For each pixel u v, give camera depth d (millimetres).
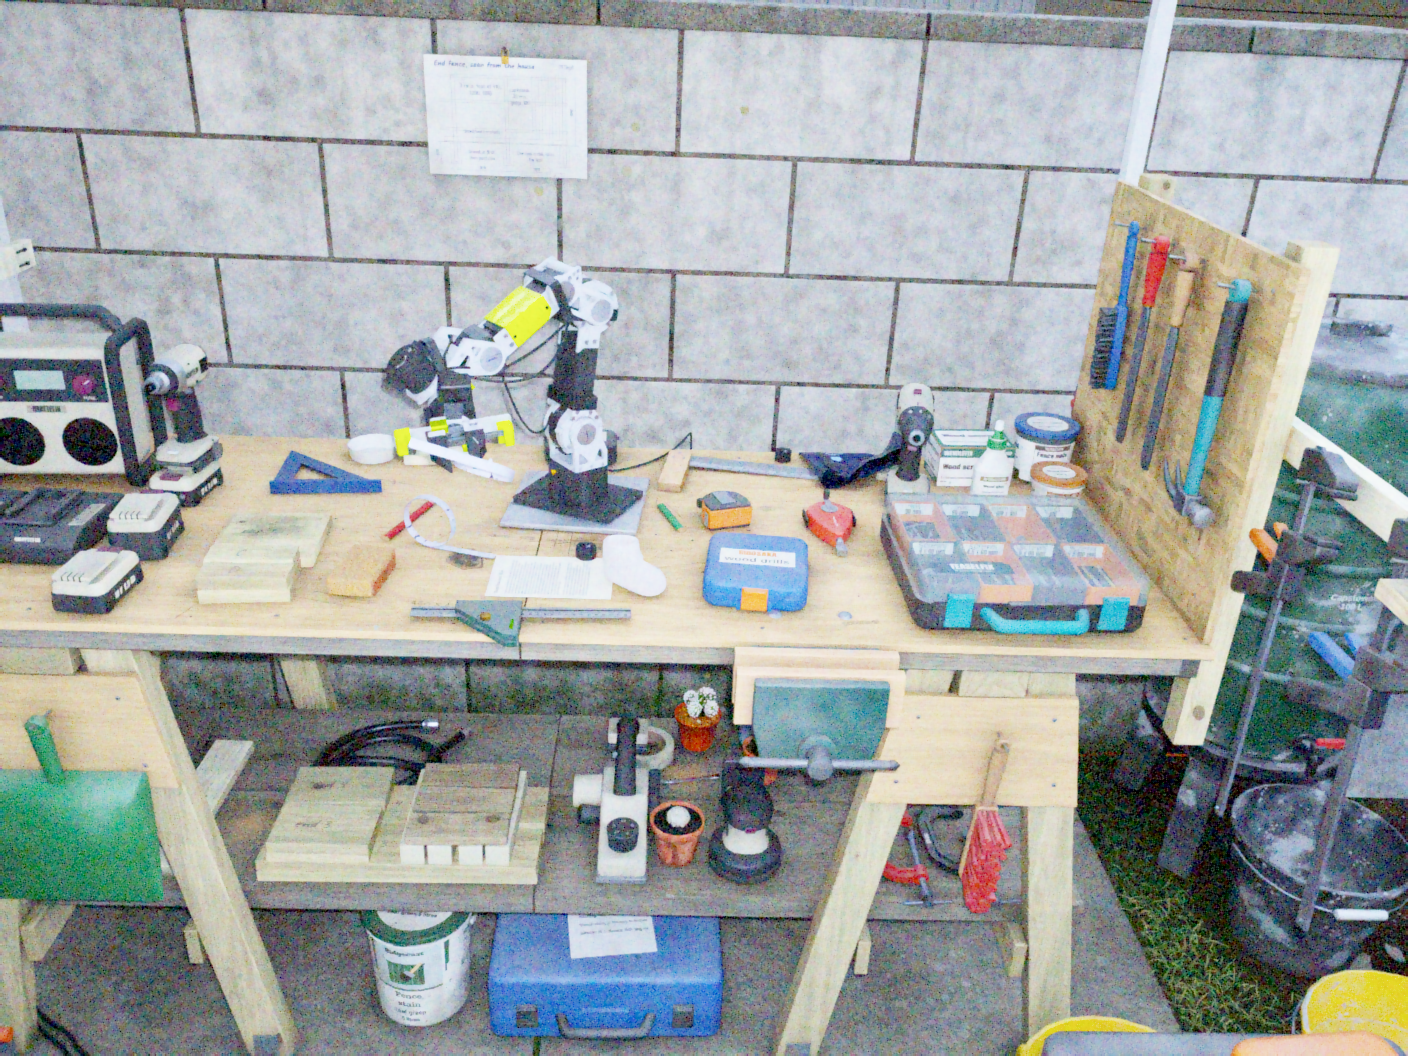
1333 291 2365
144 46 2129
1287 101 2205
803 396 2443
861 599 1692
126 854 1687
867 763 1506
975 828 1730
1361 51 2162
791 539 1767
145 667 1648
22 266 2055
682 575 1737
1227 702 2297
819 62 2161
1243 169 2258
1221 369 1523
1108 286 1991
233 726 2258
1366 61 2176
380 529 1834
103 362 1840
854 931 1861
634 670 2730
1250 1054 1176
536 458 2120
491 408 2443
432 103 2165
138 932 2197
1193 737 1719
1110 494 1956
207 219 2266
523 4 2103
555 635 1568
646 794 1974
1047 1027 1792
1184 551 1676
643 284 2335
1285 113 2214
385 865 1881
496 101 2166
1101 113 2208
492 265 2317
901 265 2327
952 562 1731
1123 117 2212
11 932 1832
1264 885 2163
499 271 2319
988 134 2221
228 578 1595
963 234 2302
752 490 2029
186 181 2234
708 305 2355
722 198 2265
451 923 1963
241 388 2415
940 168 2247
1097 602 1616
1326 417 2023
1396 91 2203
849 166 2242
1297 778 2305
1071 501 1835
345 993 2088
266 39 2127
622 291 2341
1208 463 1610
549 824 2039
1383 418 1990
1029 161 2244
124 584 1608
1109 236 1993
